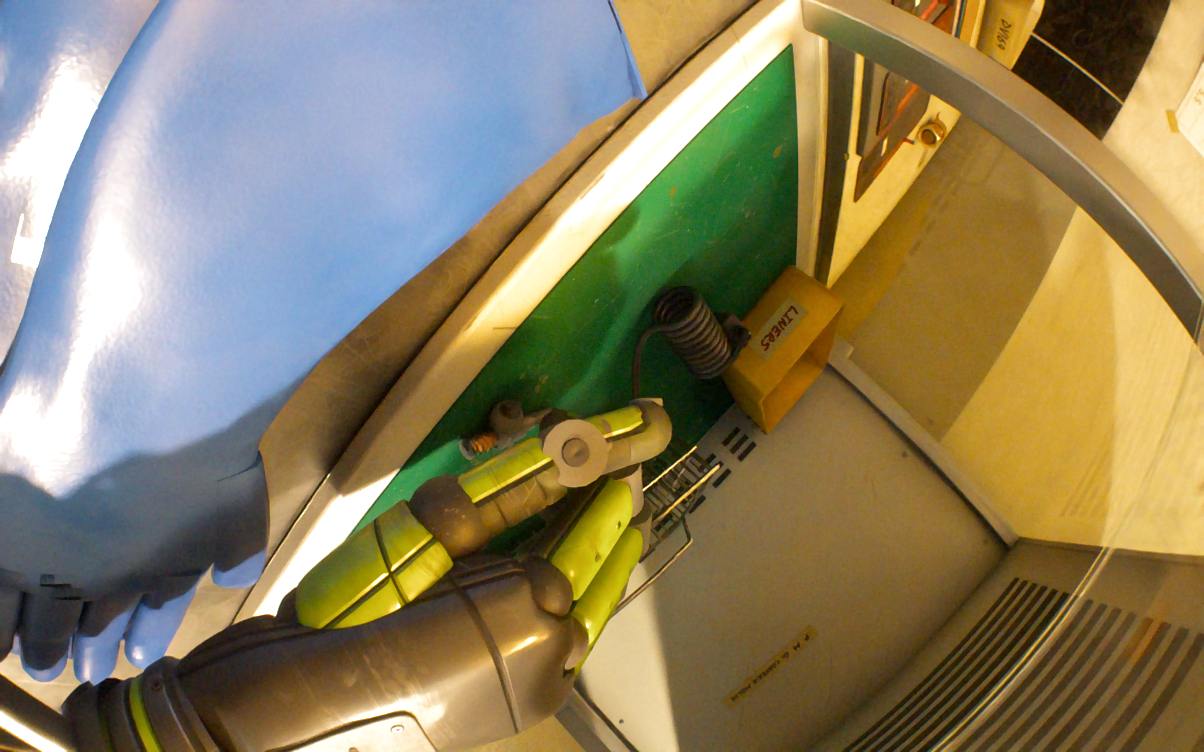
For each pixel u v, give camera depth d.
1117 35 0.182
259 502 0.136
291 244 0.091
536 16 0.084
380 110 0.084
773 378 0.316
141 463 0.094
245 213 0.078
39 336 0.061
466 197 0.113
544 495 0.122
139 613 0.130
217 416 0.104
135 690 0.083
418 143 0.095
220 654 0.093
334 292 0.108
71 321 0.064
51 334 0.063
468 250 0.147
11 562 0.072
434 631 0.100
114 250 0.063
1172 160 0.227
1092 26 0.214
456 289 0.156
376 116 0.084
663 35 0.126
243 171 0.073
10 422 0.062
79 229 0.056
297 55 0.063
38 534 0.077
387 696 0.095
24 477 0.069
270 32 0.056
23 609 0.086
